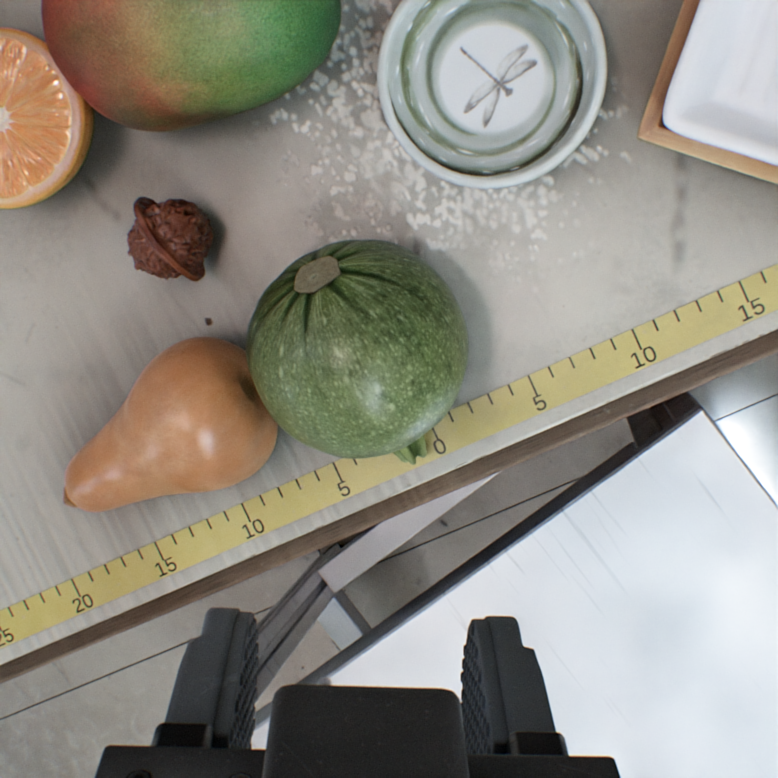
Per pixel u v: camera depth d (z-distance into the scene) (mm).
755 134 383
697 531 507
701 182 429
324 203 457
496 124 431
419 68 432
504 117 431
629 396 481
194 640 221
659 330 439
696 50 377
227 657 217
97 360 484
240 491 480
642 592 515
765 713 513
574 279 443
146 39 379
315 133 454
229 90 401
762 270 430
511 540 534
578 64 419
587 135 434
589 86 413
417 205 450
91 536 496
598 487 513
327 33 403
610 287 441
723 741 518
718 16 379
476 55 429
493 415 456
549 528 519
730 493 502
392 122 423
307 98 452
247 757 180
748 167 391
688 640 514
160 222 435
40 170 436
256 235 464
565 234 441
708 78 393
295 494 476
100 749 1431
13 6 470
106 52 384
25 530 502
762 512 501
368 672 545
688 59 378
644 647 519
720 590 509
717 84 401
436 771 151
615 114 432
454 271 451
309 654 1360
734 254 431
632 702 523
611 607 519
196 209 446
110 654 1409
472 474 498
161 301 475
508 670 217
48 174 436
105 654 1411
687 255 434
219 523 484
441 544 1312
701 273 434
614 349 443
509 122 430
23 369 491
